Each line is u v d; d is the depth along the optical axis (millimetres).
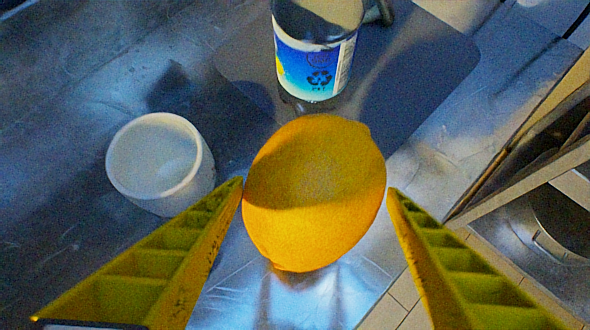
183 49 413
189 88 391
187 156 339
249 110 381
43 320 85
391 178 350
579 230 928
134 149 307
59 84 381
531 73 401
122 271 112
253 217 184
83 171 352
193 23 428
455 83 391
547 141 1172
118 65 403
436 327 115
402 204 170
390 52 408
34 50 340
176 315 103
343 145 179
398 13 431
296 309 303
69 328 83
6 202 339
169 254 116
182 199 277
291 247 176
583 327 1101
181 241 133
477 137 369
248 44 412
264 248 192
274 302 305
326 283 311
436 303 116
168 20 430
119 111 379
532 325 99
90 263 317
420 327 1096
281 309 303
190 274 114
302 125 190
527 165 1066
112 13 372
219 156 359
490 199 891
